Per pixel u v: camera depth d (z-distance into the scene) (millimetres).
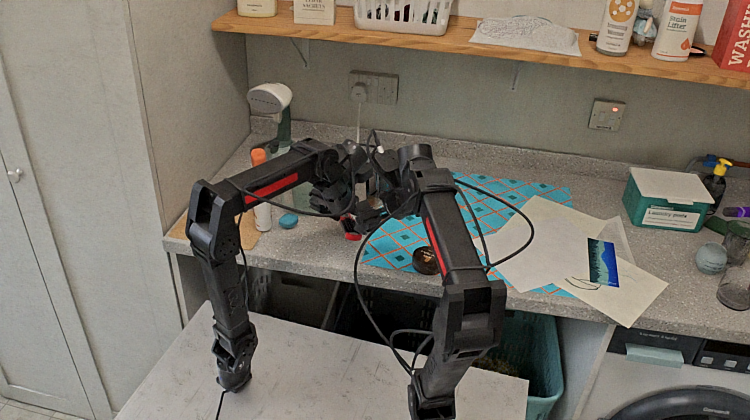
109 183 1370
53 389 1932
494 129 1724
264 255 1356
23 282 1636
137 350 1701
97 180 1373
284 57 1740
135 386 1806
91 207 1425
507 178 1694
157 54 1258
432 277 1310
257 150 1356
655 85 1553
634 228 1499
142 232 1422
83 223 1462
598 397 1452
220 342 1138
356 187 1623
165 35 1278
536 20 1382
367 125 1805
